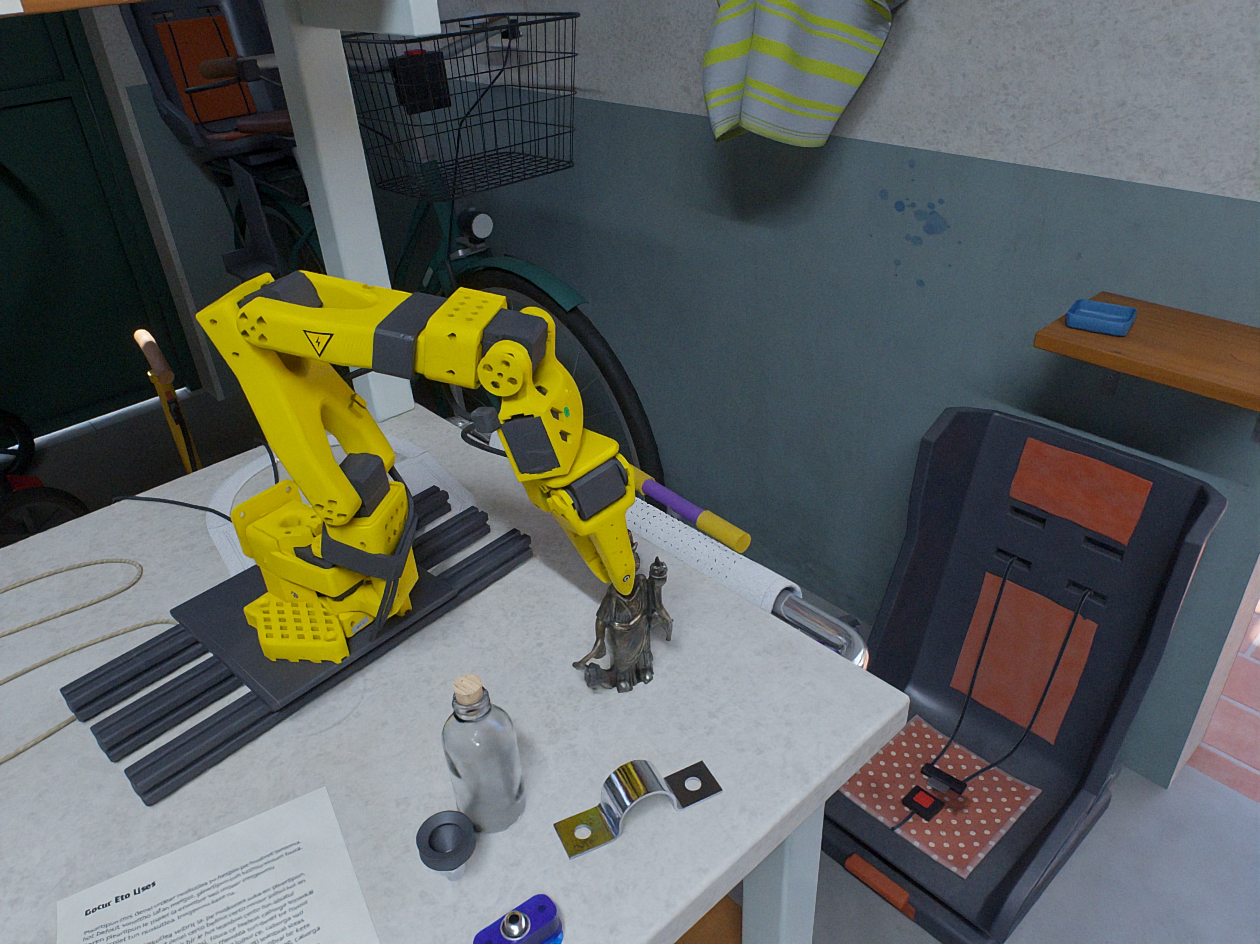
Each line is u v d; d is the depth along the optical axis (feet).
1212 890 4.443
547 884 1.606
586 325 5.100
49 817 1.784
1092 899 4.445
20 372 8.853
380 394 3.056
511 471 2.790
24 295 8.640
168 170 8.553
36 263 8.611
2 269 8.443
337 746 1.901
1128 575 4.175
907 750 4.767
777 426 6.107
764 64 4.122
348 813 1.757
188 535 2.594
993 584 4.674
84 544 2.585
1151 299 4.012
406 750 1.882
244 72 4.956
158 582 2.414
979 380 4.822
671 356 6.642
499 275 5.494
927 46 4.313
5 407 8.874
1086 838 4.730
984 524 4.639
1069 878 4.546
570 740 1.881
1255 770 5.019
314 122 2.583
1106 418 4.383
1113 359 3.616
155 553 2.528
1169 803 4.876
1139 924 4.323
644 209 6.234
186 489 2.808
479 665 2.082
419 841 1.566
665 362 6.721
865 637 6.098
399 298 1.656
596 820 1.704
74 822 1.771
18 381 8.869
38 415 9.099
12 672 2.147
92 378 9.315
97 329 9.180
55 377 9.079
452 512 2.602
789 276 5.512
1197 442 4.107
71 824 1.768
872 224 4.932
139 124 8.252
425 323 1.575
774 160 5.250
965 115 4.310
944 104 4.365
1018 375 4.641
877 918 4.430
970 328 4.739
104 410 9.436
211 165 7.920
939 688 4.997
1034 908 4.424
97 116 8.401
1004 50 4.058
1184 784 4.972
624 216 6.416
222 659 2.002
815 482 6.048
